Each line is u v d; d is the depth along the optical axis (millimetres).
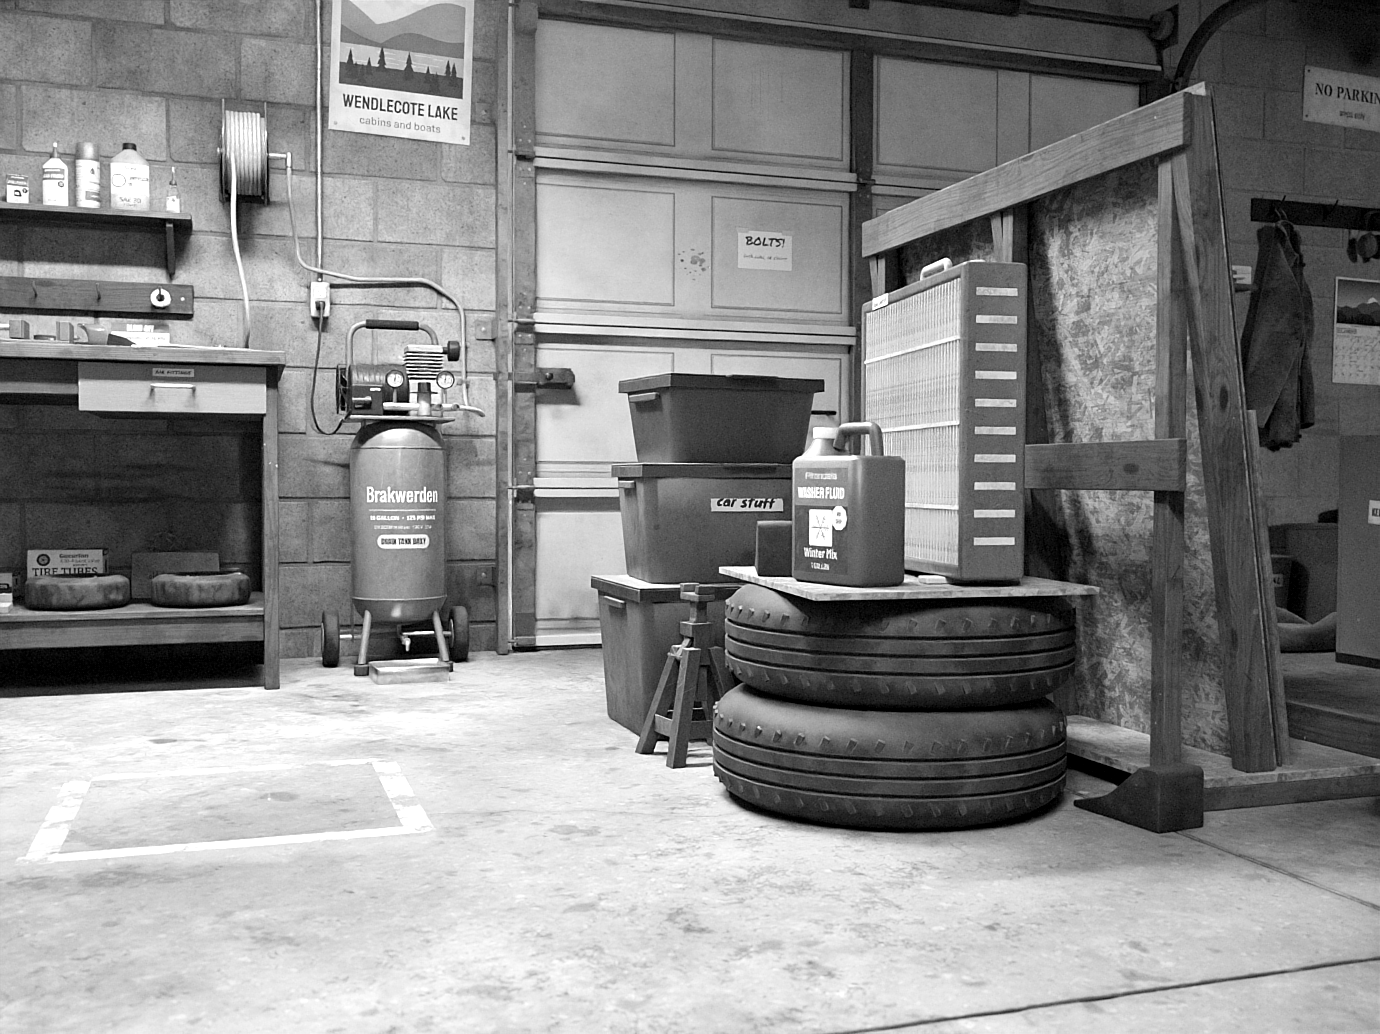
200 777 2513
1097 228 2585
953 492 2201
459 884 1857
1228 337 2278
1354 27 5417
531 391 4331
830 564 2195
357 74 4177
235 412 3496
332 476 4194
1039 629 2187
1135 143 2341
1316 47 5360
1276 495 5364
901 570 2191
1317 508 5432
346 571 4216
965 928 1683
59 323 3406
